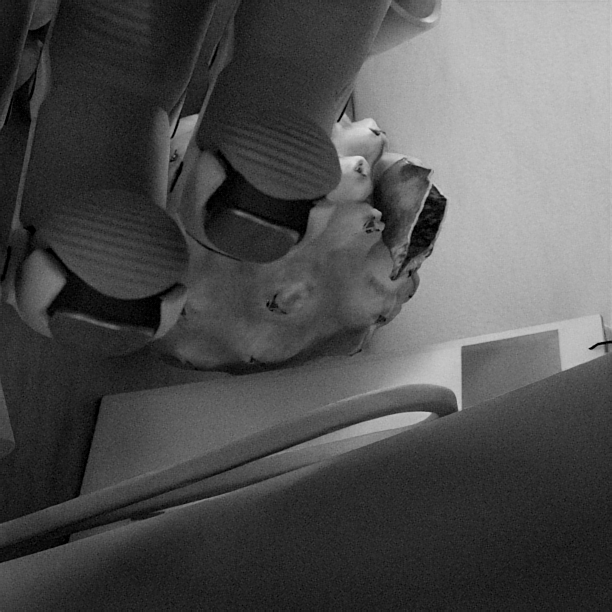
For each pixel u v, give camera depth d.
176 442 0.321
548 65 0.534
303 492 0.131
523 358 0.308
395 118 0.571
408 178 0.334
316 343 0.336
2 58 0.139
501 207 0.504
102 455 0.325
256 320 0.326
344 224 0.324
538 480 0.109
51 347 0.337
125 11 0.134
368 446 0.137
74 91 0.136
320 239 0.323
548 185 0.496
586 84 0.515
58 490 0.314
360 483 0.125
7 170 0.354
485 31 0.570
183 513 0.144
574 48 0.531
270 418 0.318
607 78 0.510
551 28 0.546
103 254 0.102
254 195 0.104
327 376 0.323
